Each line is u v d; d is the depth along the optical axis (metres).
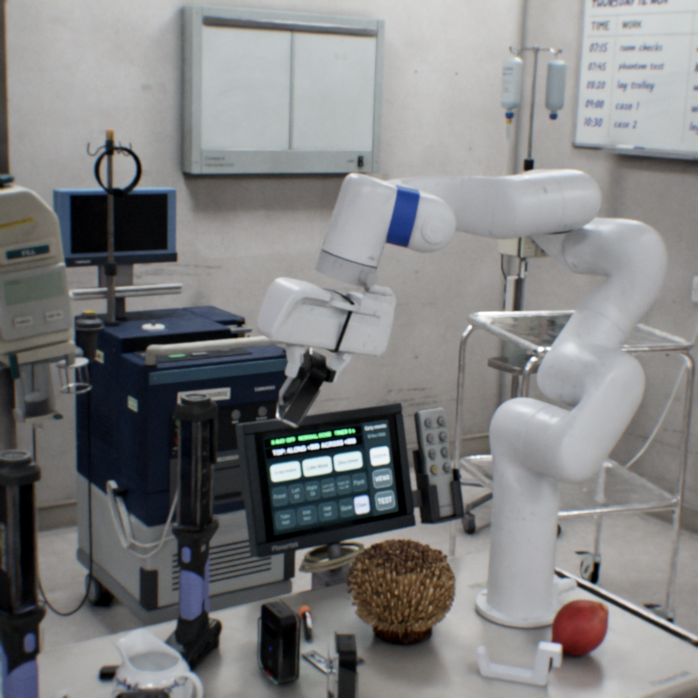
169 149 4.118
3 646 1.279
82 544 3.517
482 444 5.184
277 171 4.271
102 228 3.329
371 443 1.924
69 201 3.262
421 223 1.495
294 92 4.253
